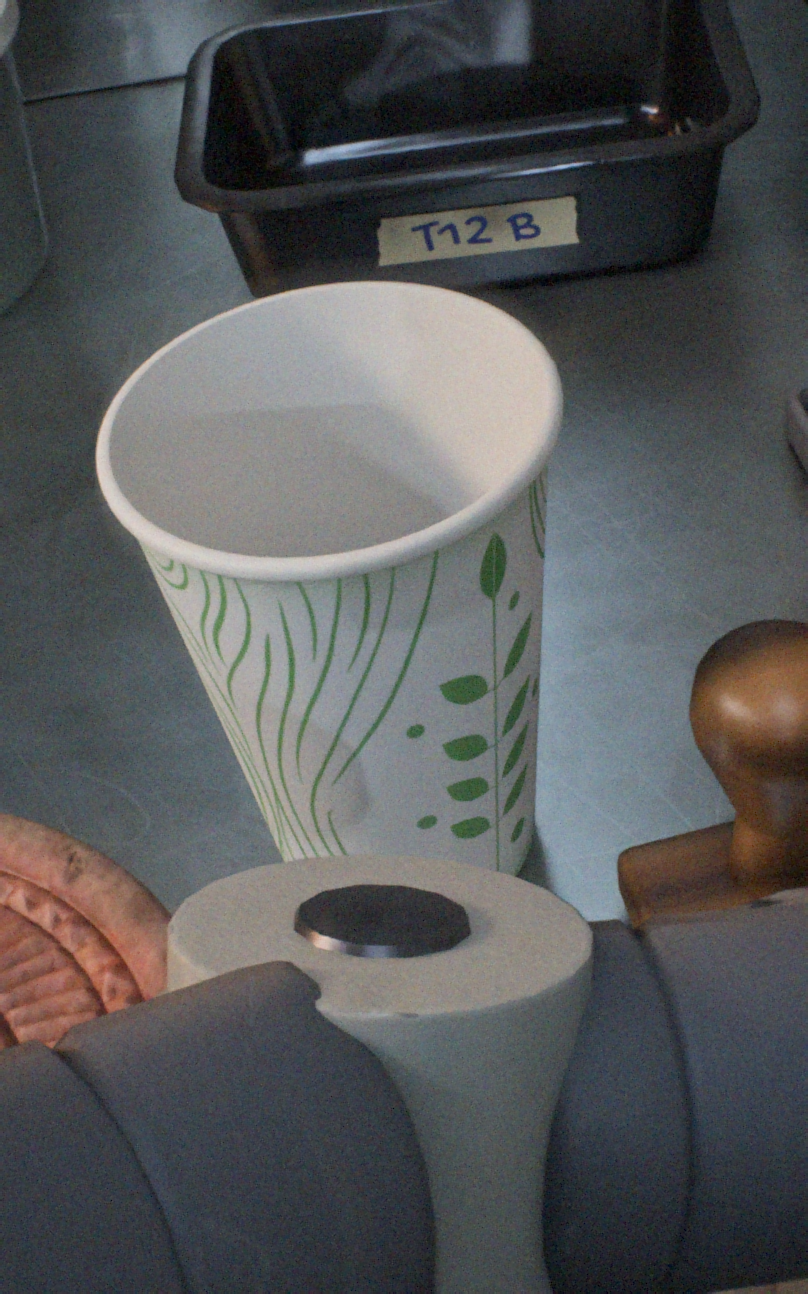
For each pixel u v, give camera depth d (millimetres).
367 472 366
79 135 636
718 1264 91
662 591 433
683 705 406
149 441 334
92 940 261
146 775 413
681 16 563
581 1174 87
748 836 339
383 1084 81
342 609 296
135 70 652
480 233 513
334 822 344
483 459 351
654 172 500
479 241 515
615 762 397
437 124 591
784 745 308
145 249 576
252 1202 74
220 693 330
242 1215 74
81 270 572
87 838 402
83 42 644
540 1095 86
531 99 586
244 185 567
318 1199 77
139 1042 77
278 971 84
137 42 645
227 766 411
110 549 472
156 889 388
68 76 652
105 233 587
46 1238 68
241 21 643
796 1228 91
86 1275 69
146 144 625
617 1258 89
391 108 588
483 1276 86
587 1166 87
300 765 332
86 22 639
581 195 505
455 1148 84
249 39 573
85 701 433
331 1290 76
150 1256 71
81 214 597
